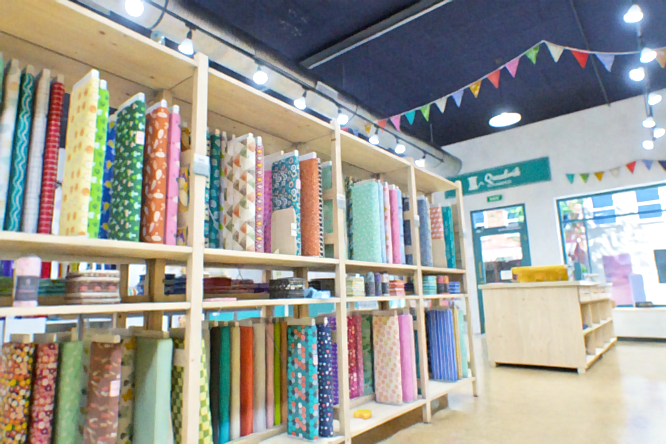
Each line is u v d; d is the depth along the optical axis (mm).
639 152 7330
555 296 4410
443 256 3402
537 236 8210
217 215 2054
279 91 5094
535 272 4781
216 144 2110
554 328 4380
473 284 8890
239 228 1888
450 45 5773
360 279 2380
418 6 4871
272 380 2228
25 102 1487
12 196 1426
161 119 1603
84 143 1346
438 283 3215
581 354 4202
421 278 3082
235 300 1821
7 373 1431
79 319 3632
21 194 1443
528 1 4943
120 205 1530
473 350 3452
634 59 4168
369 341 2902
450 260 3494
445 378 3274
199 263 1554
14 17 1356
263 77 3894
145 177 1601
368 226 2713
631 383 3702
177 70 1693
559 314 4367
